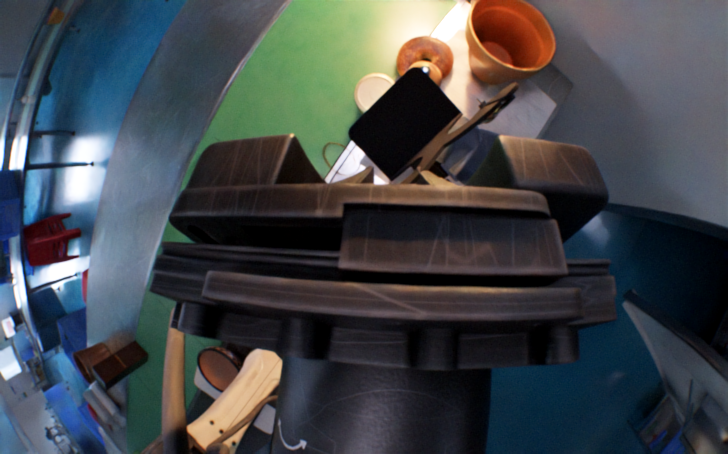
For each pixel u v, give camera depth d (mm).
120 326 735
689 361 445
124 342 750
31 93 778
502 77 336
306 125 478
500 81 363
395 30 412
